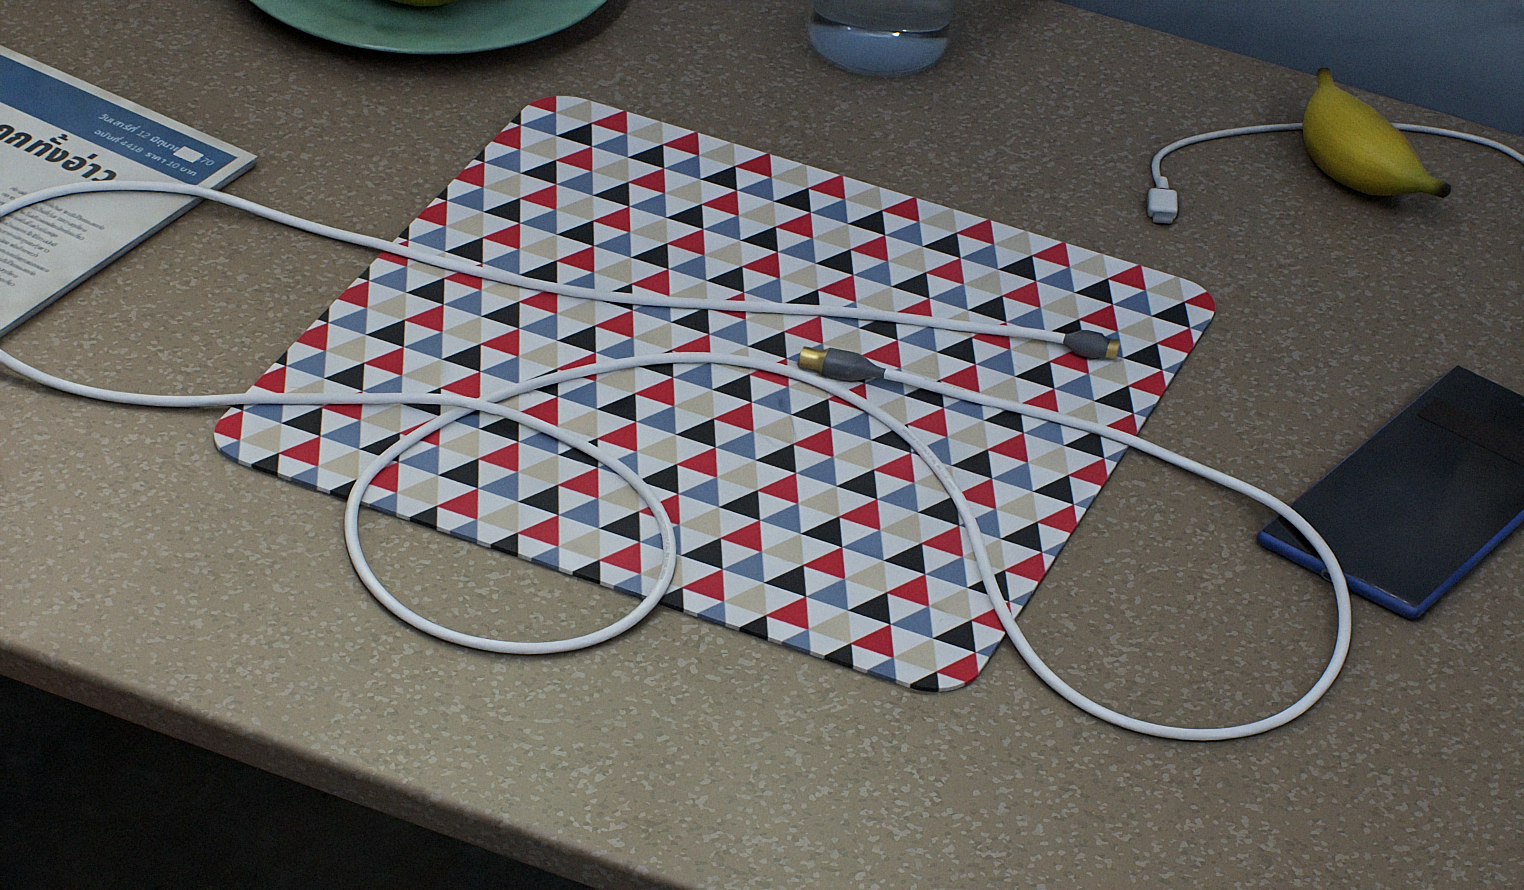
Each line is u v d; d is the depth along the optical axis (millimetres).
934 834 1306
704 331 1510
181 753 2274
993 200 1599
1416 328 1552
